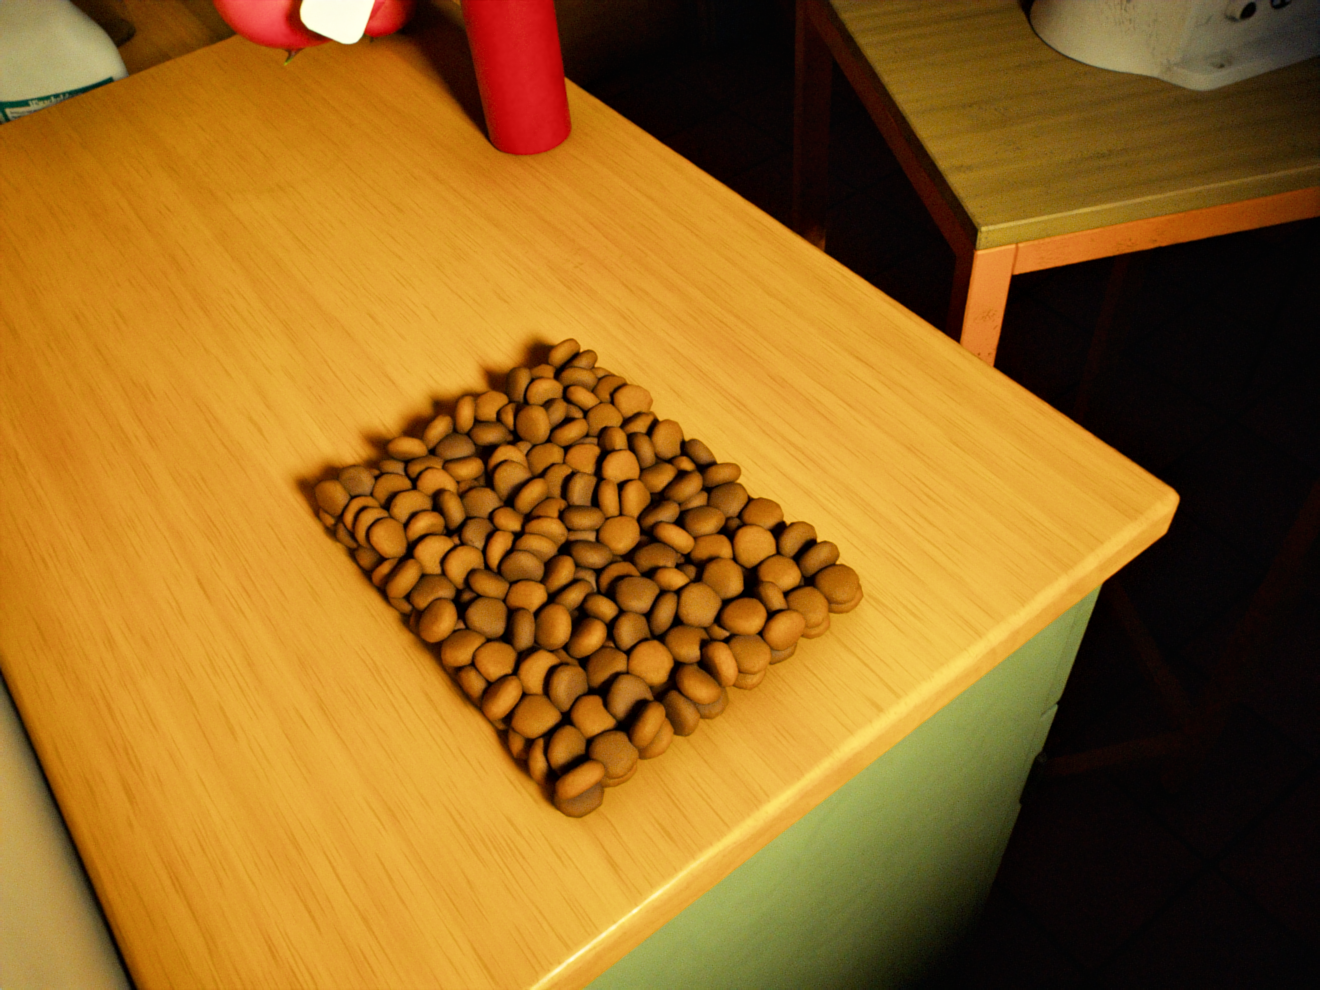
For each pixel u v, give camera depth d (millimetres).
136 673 498
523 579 492
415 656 493
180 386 618
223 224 714
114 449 590
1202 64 725
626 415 551
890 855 622
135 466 581
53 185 758
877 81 769
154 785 462
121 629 514
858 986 769
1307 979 1205
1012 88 741
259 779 460
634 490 509
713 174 2237
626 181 712
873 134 2287
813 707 463
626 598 469
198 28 1149
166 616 517
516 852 432
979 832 720
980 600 491
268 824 447
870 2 828
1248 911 1255
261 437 588
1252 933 1240
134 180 754
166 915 426
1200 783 1354
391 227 699
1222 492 1635
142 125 799
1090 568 502
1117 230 671
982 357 726
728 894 497
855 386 581
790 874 534
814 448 555
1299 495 1621
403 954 410
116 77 923
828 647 481
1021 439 549
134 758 471
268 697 485
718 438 564
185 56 860
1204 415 1734
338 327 641
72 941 391
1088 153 688
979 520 519
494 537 497
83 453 590
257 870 435
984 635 480
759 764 448
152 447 589
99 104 823
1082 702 1435
